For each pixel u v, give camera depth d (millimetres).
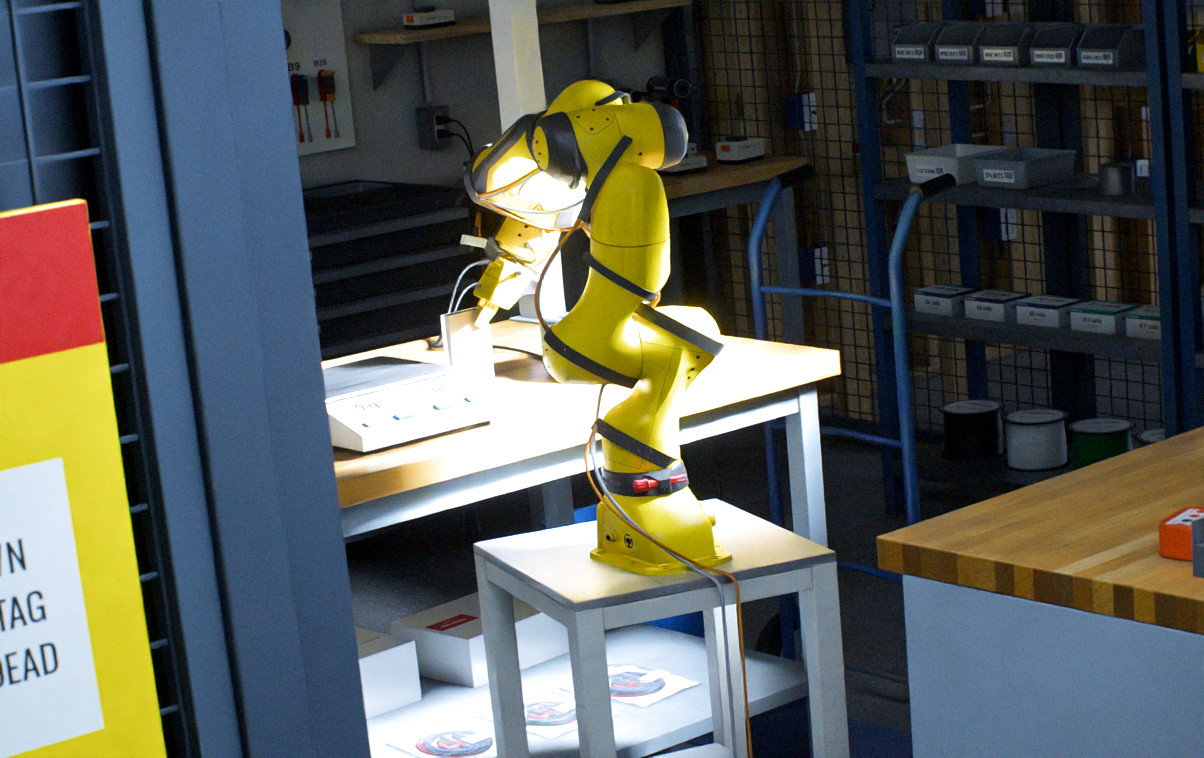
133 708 1660
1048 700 2994
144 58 1626
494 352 4679
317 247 6093
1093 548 3020
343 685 1850
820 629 3846
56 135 1651
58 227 1585
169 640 1705
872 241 6402
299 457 1803
